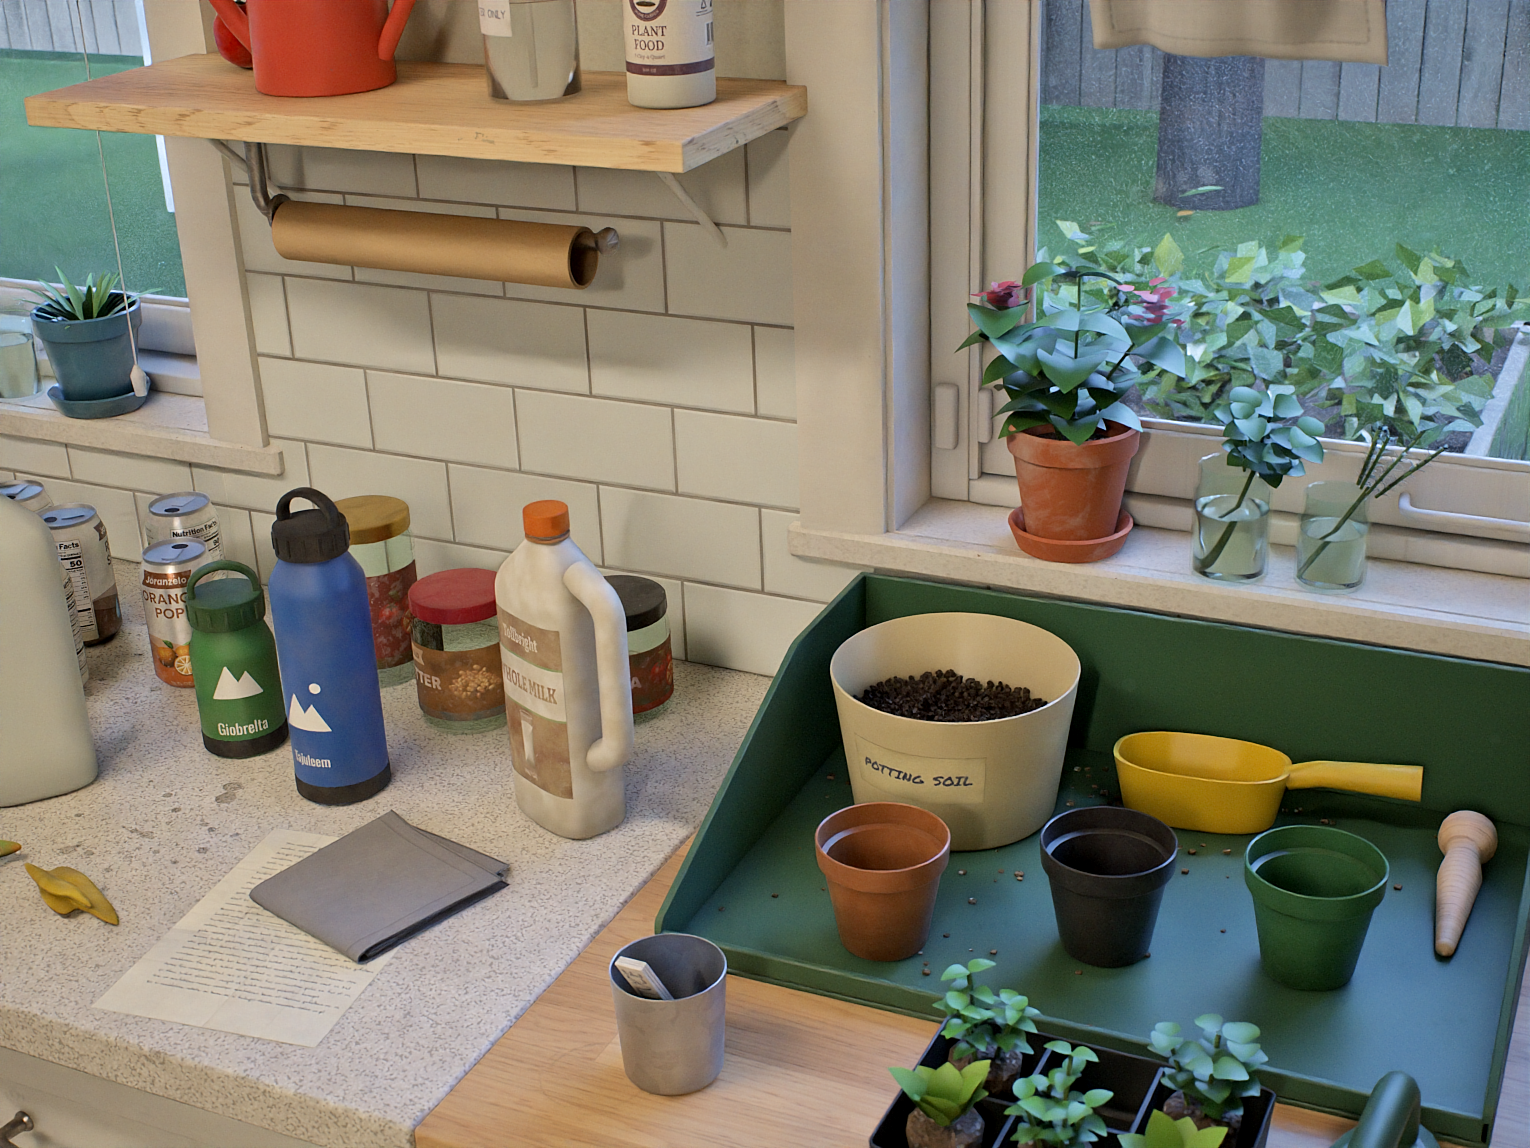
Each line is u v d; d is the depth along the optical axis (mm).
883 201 1572
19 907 1487
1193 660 1564
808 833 1533
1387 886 1440
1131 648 1581
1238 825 1502
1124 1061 1216
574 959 1409
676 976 1303
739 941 1406
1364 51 916
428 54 1697
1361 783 1474
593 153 1410
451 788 1623
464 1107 1262
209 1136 1382
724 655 1793
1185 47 940
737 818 1482
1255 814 1496
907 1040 1307
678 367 1699
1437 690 1492
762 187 1603
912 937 1372
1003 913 1426
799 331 1626
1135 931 1348
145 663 1850
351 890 1474
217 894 1492
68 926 1462
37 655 1582
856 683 1580
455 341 1787
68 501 2070
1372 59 913
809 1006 1344
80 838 1573
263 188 1693
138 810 1609
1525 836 1494
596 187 1667
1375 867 1338
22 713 1593
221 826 1582
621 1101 1262
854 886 1342
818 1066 1287
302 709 1572
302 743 1587
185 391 2060
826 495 1676
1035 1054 1241
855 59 1521
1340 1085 1217
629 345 1711
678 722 1711
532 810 1564
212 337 1893
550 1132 1238
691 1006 1234
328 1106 1271
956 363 1684
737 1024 1329
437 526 1876
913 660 1610
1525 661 1475
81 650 1788
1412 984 1335
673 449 1733
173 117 1554
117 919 1463
